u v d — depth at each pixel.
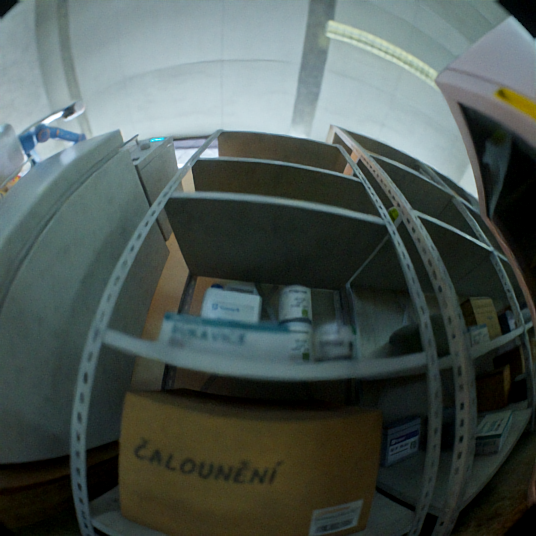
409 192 0.764
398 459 0.308
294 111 1.757
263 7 0.598
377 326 0.737
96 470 0.176
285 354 0.286
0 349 0.081
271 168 0.582
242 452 0.200
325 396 0.574
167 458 0.177
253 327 0.313
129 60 0.960
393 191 0.476
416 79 0.907
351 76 1.216
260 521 0.119
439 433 0.150
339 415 0.254
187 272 0.825
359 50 0.888
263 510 0.134
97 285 0.364
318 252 0.579
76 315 0.288
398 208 0.458
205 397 0.410
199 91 1.545
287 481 0.171
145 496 0.120
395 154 0.975
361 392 0.551
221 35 0.919
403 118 1.445
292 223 0.487
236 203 0.445
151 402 0.228
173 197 0.433
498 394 0.246
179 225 0.522
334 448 0.203
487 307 0.389
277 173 0.597
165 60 1.107
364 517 0.099
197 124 1.952
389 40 0.623
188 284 0.757
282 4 0.547
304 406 0.386
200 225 0.519
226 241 0.573
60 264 0.241
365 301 0.806
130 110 1.605
